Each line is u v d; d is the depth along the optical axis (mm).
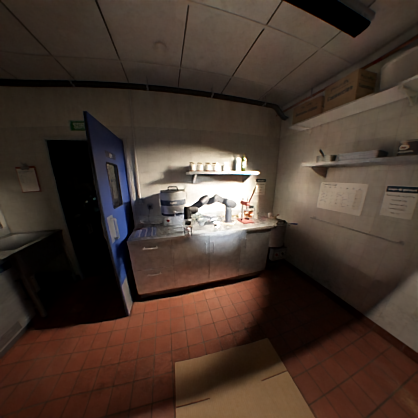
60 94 1331
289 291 1697
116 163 1423
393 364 876
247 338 1183
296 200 1955
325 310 1394
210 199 1579
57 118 1385
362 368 878
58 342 1100
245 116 1912
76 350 1054
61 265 1807
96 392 813
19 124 1299
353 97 981
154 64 1210
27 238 1532
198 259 1610
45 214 1601
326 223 1562
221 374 930
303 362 967
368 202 1156
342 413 692
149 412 739
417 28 773
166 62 1196
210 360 1021
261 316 1388
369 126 1076
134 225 1926
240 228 1647
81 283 1857
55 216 1638
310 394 785
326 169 1493
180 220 1773
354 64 1086
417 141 717
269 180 2294
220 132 1888
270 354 1039
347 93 1020
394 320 986
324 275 1610
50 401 751
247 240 1720
